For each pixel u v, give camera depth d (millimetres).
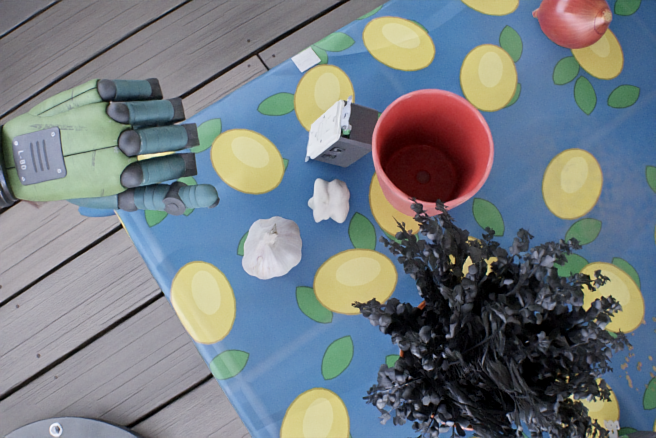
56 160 428
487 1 727
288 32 1556
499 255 448
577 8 646
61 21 1563
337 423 608
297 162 676
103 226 1425
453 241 457
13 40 1551
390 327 441
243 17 1559
